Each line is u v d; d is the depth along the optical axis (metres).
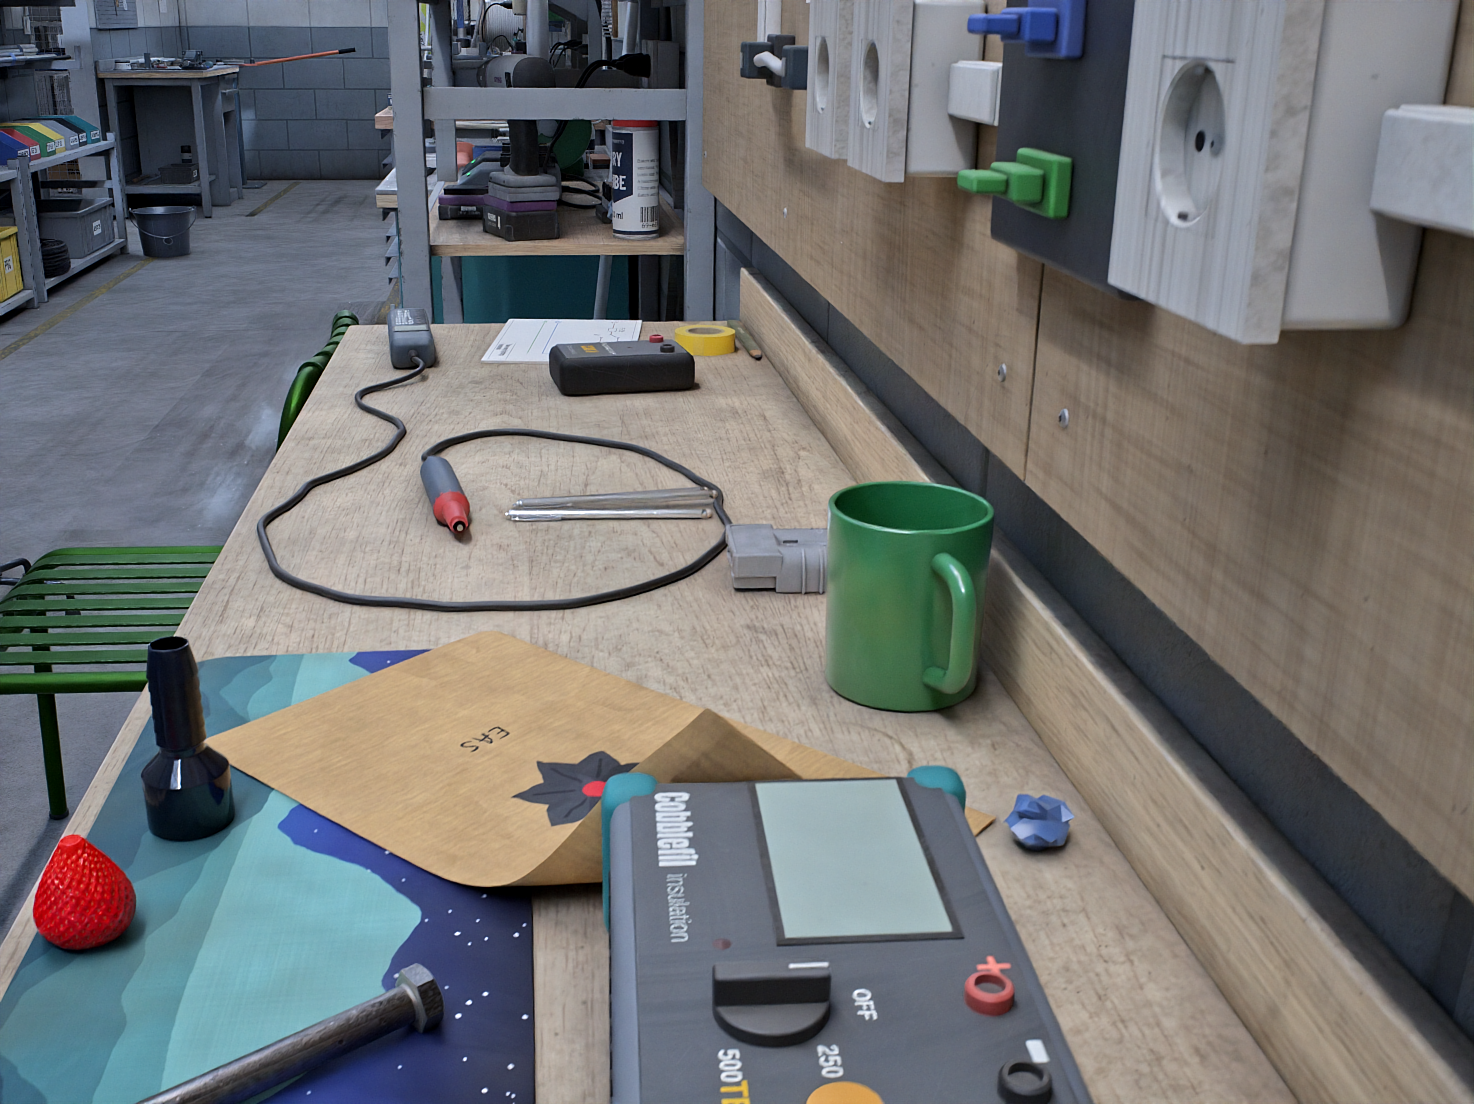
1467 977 0.392
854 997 0.399
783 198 1.197
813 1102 0.355
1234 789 0.518
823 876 0.455
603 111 1.891
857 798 0.501
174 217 7.339
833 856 0.466
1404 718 0.351
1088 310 0.547
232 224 8.608
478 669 0.737
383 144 11.035
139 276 6.845
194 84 8.582
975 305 0.687
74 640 1.746
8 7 7.003
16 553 3.294
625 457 1.111
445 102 1.860
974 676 0.722
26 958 0.504
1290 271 0.334
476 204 2.177
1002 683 0.734
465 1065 0.458
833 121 0.778
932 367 0.765
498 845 0.580
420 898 0.546
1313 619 0.392
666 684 0.732
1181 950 0.526
